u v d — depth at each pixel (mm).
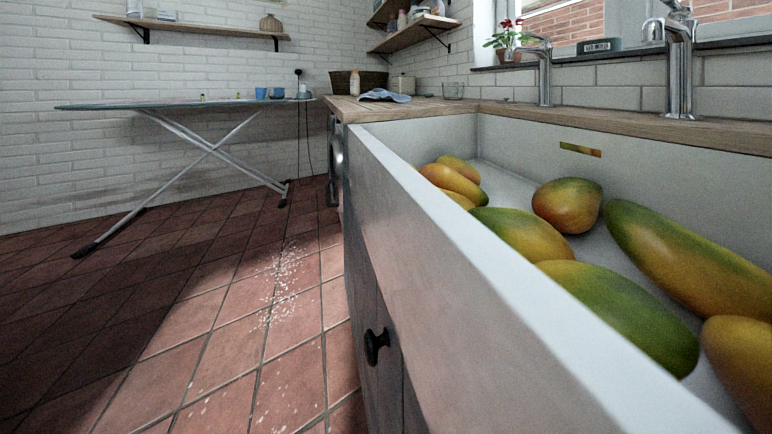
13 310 633
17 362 513
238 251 856
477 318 97
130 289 697
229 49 1342
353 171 400
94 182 1080
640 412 53
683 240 213
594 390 57
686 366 116
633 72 441
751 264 195
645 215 240
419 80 1324
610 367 62
